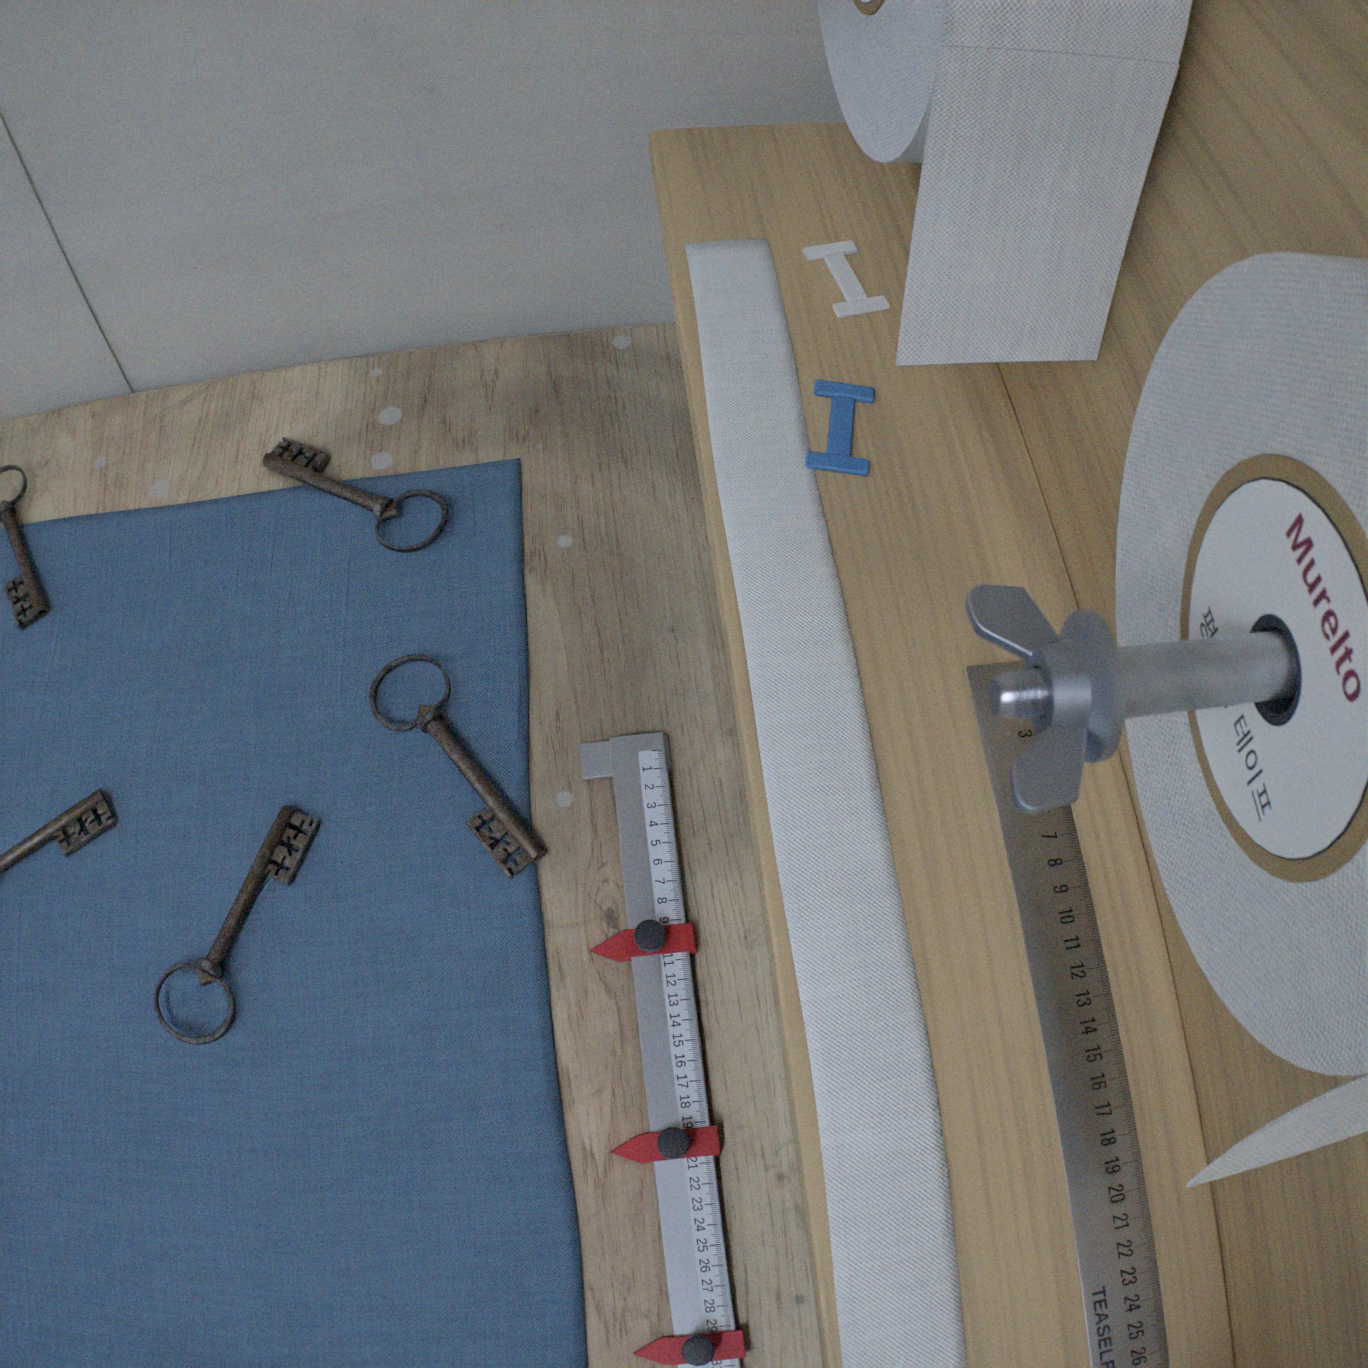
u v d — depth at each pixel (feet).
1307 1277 0.908
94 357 2.379
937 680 1.423
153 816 1.955
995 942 1.273
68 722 2.038
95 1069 1.741
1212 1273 1.085
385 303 2.407
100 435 2.362
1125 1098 1.183
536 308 2.488
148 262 2.170
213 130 1.913
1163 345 0.717
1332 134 0.752
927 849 1.325
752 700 1.411
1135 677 0.592
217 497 2.275
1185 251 1.047
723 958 1.860
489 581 2.172
